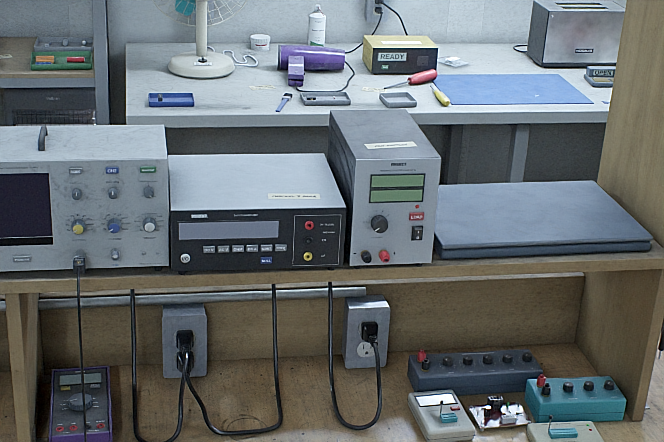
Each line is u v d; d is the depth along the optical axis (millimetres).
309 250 1440
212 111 2843
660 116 1582
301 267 1449
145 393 1706
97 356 1760
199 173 1505
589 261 1538
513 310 1864
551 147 3823
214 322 1772
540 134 3794
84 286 1417
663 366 1858
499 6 3571
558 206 1643
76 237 1392
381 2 3393
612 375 1766
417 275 1498
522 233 1547
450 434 1618
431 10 3536
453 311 1844
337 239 1440
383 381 1772
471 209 1616
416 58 3214
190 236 1404
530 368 1755
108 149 1388
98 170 1359
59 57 3148
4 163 1335
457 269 1506
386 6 3379
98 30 2977
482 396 1745
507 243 1517
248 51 3384
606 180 1769
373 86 3114
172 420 1644
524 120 2983
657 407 1741
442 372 1731
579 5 3376
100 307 1724
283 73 3187
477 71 3306
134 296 1678
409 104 2946
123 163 1361
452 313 1845
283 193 1455
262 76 3149
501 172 3830
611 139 1746
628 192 1691
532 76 3275
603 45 3367
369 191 1420
